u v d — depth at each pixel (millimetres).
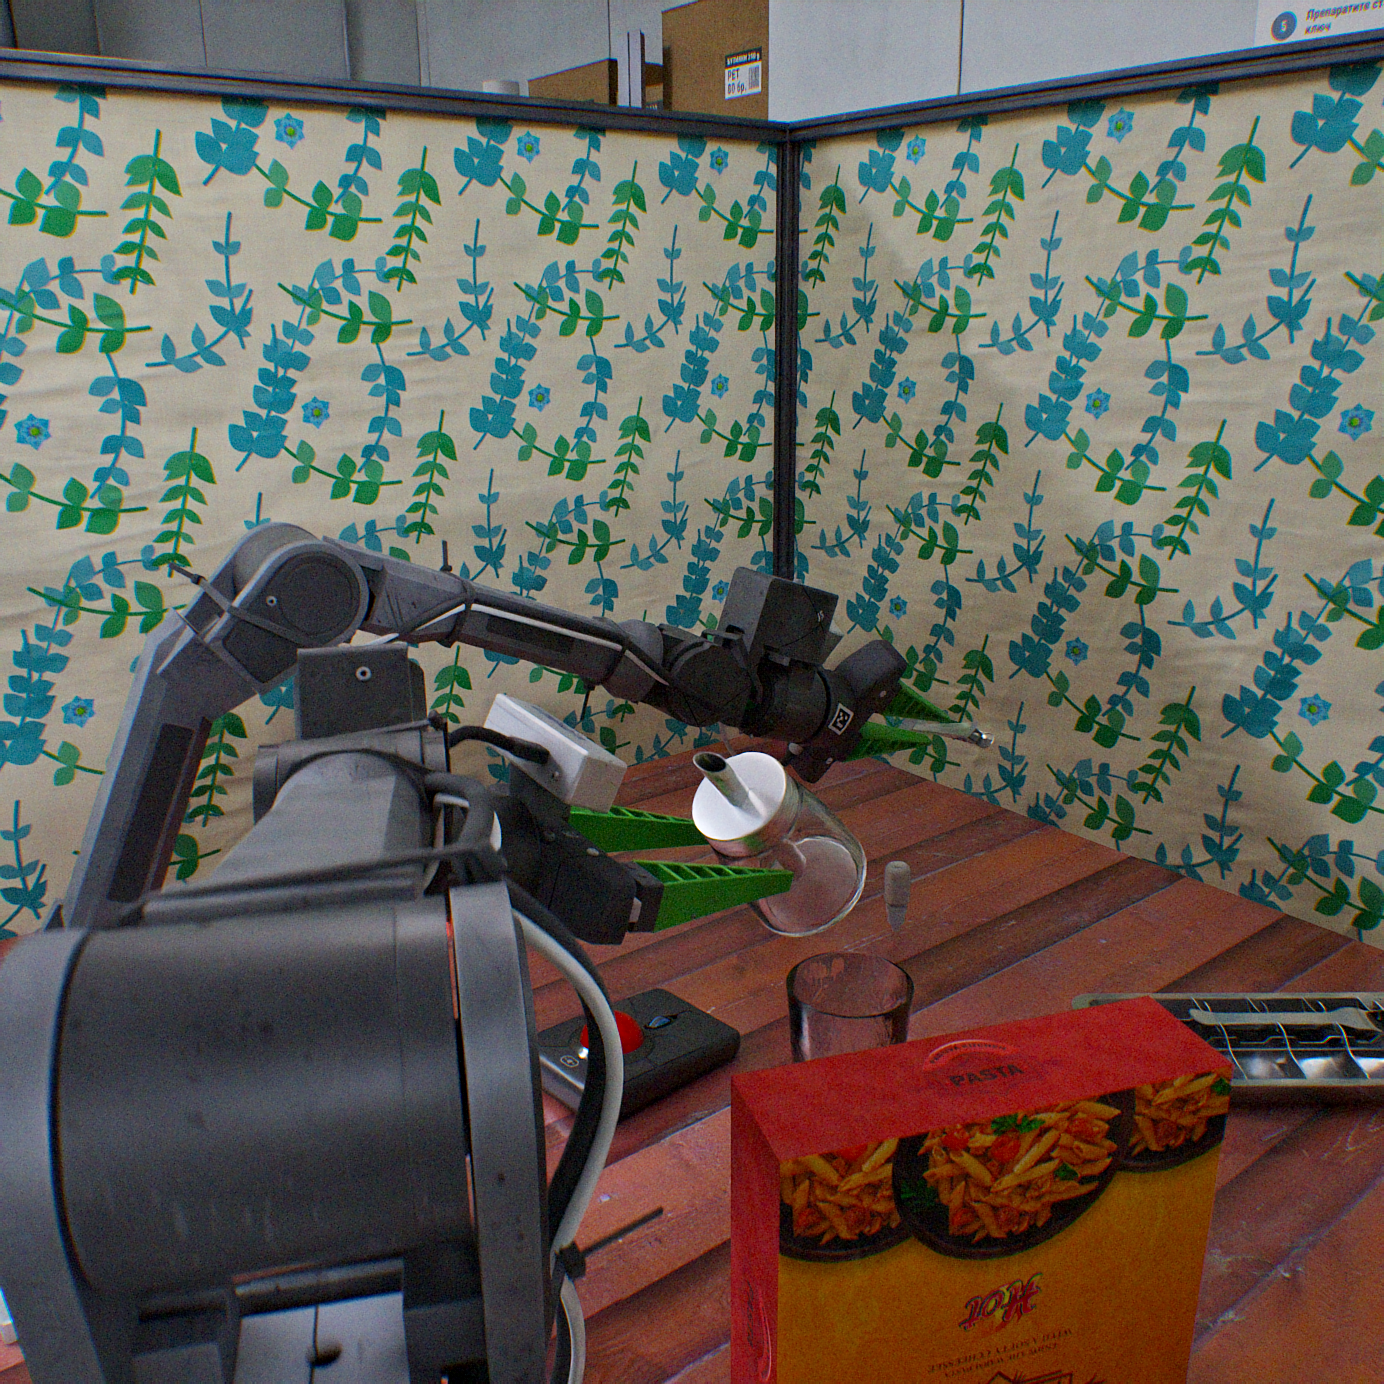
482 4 3625
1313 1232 744
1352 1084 837
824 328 1445
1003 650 1329
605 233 1312
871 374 1401
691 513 1470
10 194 977
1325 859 1091
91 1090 186
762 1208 519
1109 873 1213
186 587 1132
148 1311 228
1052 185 1174
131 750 684
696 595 1504
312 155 1111
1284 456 1051
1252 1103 859
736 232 1415
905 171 1308
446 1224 202
